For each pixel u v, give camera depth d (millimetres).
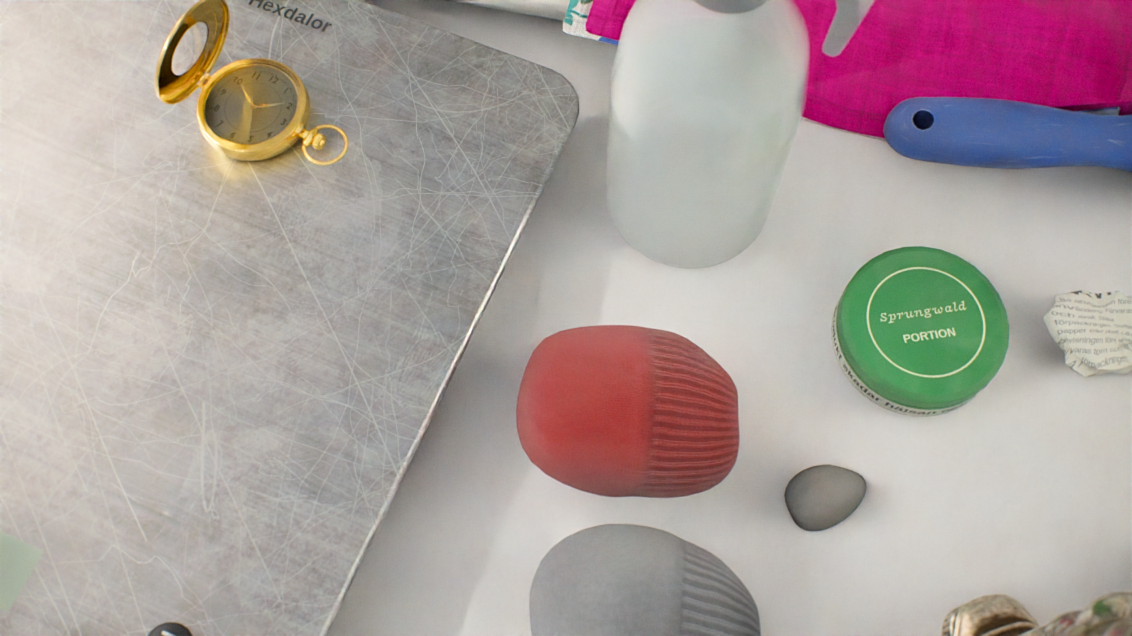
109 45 508
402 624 447
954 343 468
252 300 463
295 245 472
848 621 447
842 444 474
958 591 452
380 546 458
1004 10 544
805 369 486
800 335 492
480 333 492
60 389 449
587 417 419
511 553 457
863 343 468
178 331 458
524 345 490
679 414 425
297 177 484
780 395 482
